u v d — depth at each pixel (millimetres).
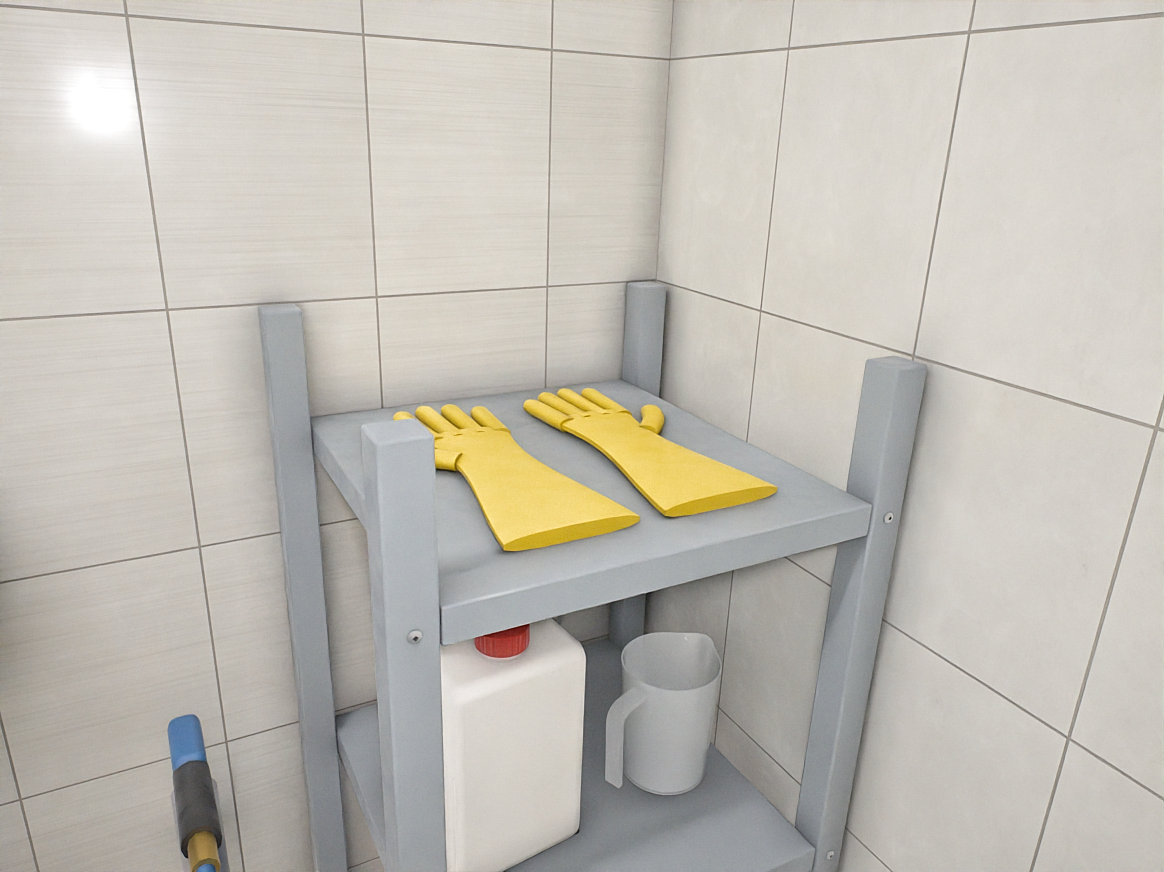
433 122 860
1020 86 605
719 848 848
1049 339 612
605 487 737
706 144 925
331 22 787
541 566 601
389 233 874
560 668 765
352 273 869
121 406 805
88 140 726
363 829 1104
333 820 1026
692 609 1078
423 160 867
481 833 771
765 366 890
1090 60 561
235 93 768
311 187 824
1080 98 570
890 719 802
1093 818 633
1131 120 544
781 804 970
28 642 833
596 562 609
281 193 813
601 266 1006
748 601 972
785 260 841
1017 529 656
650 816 885
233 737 972
